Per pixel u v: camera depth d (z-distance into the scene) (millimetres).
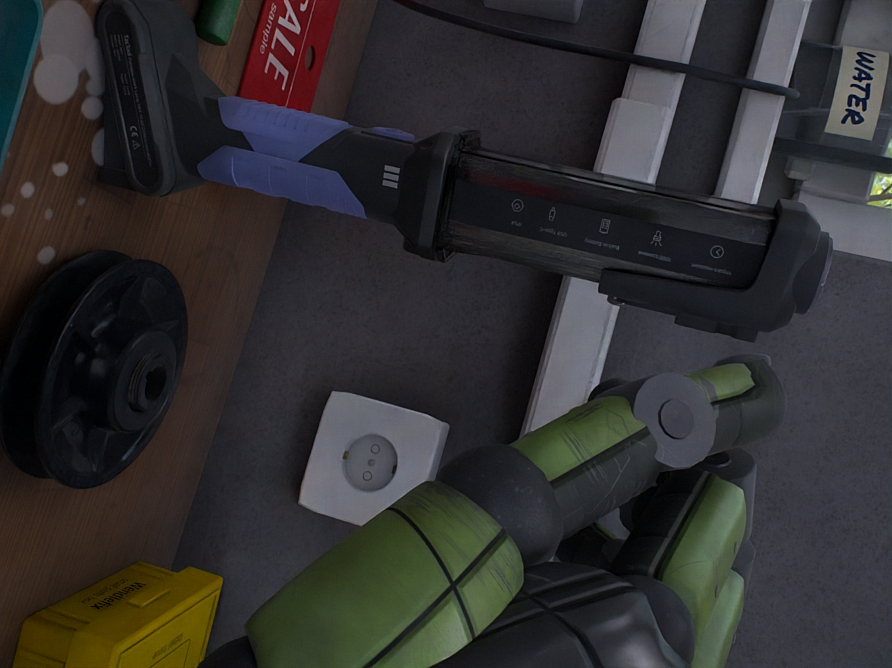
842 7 856
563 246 406
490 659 120
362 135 419
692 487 163
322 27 661
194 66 448
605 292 409
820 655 582
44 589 507
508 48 742
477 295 654
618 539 220
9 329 422
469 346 649
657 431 151
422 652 118
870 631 579
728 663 590
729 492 164
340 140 423
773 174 850
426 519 130
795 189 833
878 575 583
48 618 498
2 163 366
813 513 595
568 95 728
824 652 582
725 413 157
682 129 708
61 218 437
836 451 598
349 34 721
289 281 679
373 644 116
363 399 609
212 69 535
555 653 122
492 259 656
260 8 571
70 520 513
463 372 647
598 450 145
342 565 126
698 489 163
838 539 590
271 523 653
